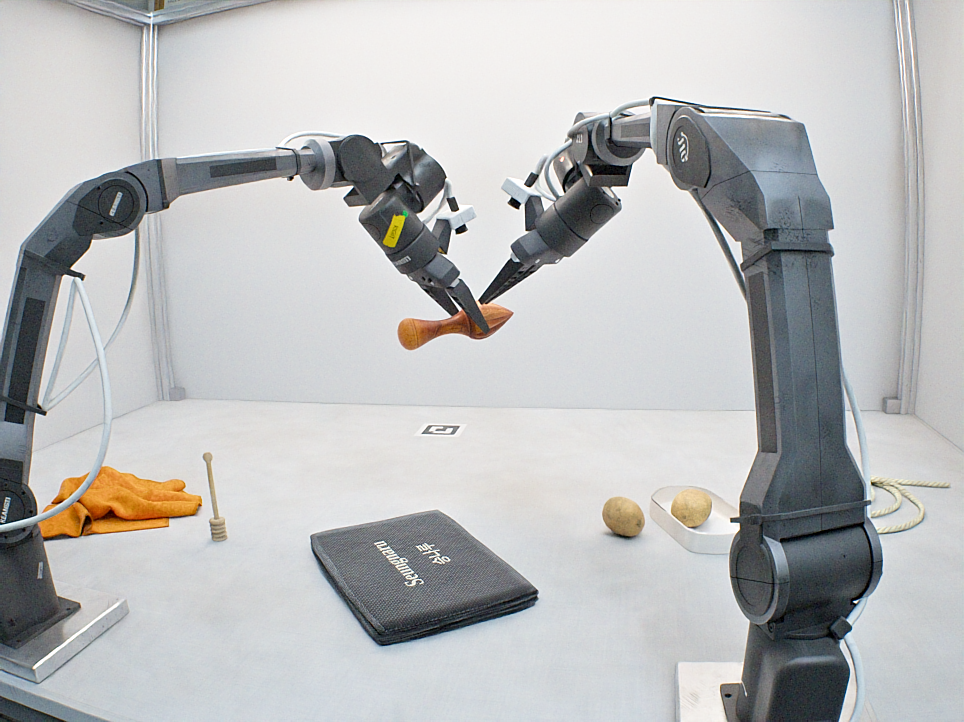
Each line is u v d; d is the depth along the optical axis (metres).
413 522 0.822
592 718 0.492
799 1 1.162
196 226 1.491
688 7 1.209
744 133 0.439
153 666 0.551
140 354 1.492
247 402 1.523
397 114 1.358
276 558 0.775
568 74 1.279
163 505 0.874
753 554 0.413
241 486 1.007
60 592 0.631
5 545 0.537
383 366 1.458
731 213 0.437
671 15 1.219
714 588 0.675
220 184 0.659
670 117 0.492
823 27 1.162
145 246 1.494
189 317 1.534
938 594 0.601
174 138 1.466
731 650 0.565
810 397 0.406
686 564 0.731
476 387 1.426
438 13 1.305
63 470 1.065
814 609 0.405
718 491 0.931
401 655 0.586
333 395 1.493
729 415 1.298
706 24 1.209
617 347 1.355
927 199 1.138
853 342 1.259
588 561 0.754
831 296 0.412
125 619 0.625
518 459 1.104
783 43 1.185
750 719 0.428
